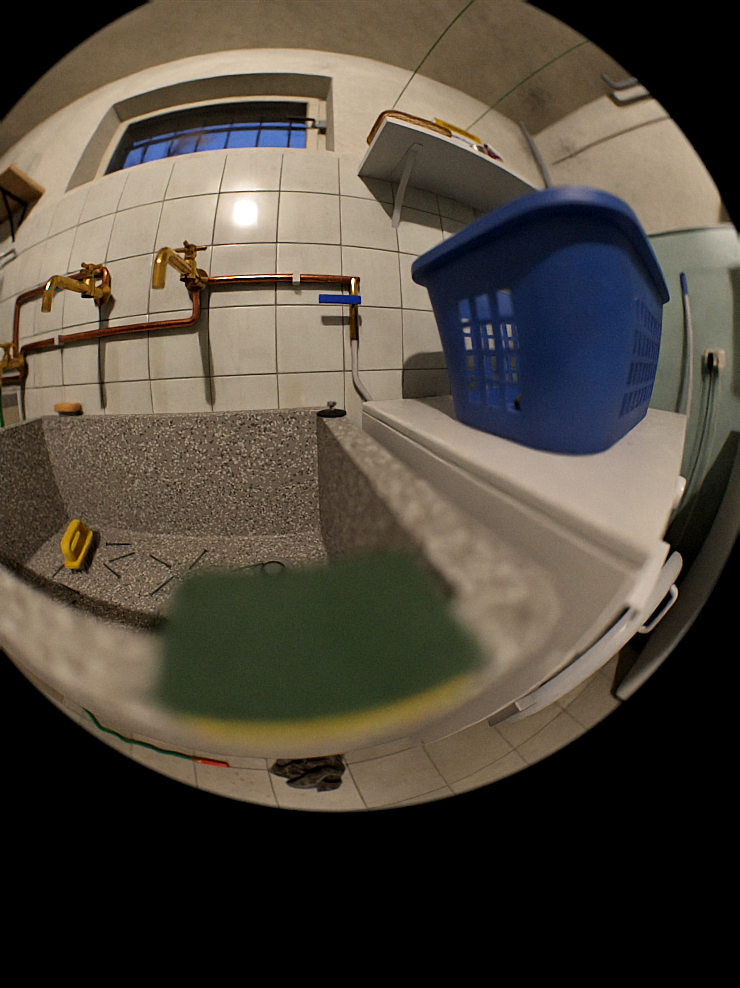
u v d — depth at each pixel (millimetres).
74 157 290
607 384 152
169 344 487
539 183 725
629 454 148
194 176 443
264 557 458
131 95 284
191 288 458
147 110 406
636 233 95
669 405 403
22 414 364
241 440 504
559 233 141
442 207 605
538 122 580
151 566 359
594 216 111
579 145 473
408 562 81
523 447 233
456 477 250
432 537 133
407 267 597
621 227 103
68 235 360
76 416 414
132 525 449
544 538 130
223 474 500
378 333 596
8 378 319
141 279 451
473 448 250
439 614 54
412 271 365
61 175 291
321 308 559
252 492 518
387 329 600
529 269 183
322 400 581
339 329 574
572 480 144
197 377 513
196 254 432
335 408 550
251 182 483
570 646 61
